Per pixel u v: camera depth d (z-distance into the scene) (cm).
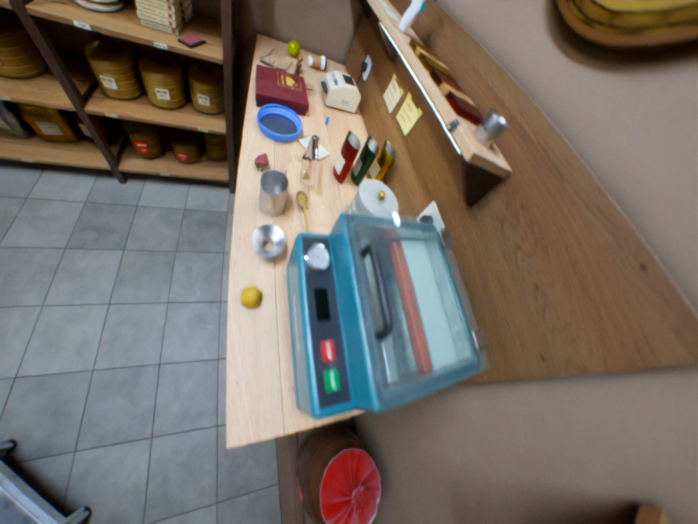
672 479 22.6
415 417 71.2
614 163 29.1
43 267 92.1
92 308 94.9
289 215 65.5
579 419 32.1
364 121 106.5
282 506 89.1
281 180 61.1
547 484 35.4
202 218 139.0
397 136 81.2
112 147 119.5
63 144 107.7
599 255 29.6
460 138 38.9
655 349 23.9
